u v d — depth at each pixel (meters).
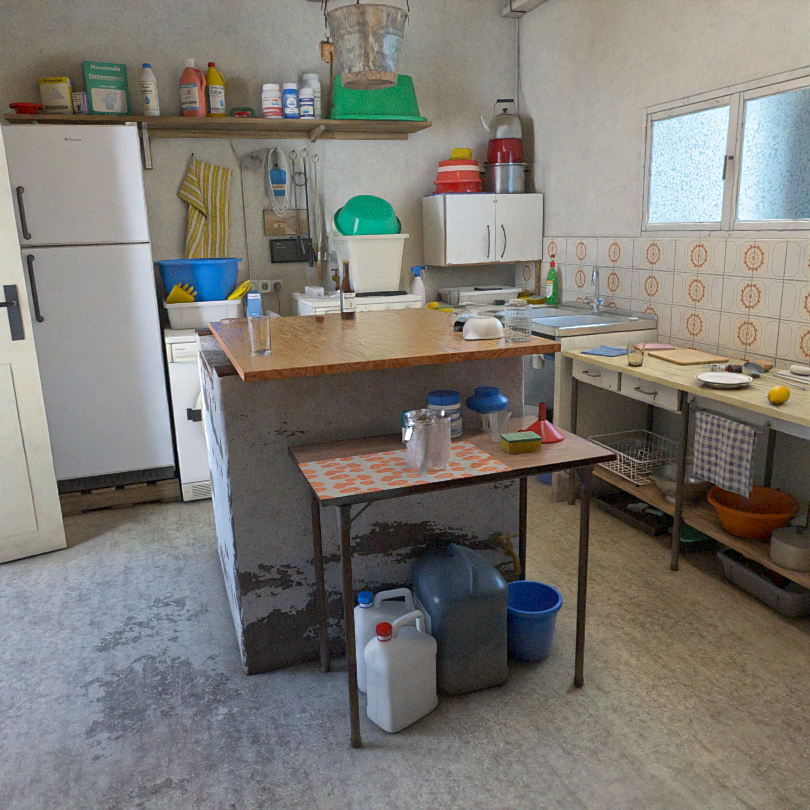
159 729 1.918
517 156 4.190
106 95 3.515
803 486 2.697
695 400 2.490
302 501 2.075
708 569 2.706
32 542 2.961
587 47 3.674
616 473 3.148
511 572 2.385
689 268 3.136
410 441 1.764
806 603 2.342
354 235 3.801
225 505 2.143
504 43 4.300
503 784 1.694
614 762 1.752
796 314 2.633
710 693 1.996
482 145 4.398
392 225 3.850
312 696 2.037
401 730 1.888
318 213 4.111
